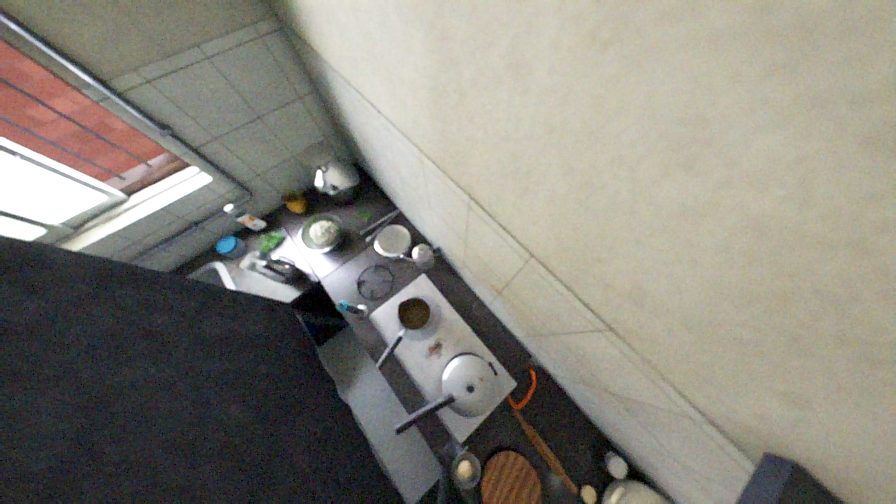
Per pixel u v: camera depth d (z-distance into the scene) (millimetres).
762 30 115
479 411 652
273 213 1222
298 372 734
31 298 337
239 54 758
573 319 460
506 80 245
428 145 487
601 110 193
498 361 946
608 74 174
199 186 944
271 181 1117
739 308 206
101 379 345
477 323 1003
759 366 226
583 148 226
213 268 1120
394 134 587
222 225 1115
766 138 135
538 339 737
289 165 1118
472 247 671
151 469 328
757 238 166
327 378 836
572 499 786
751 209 159
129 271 483
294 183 1200
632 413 525
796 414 227
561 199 290
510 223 426
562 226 320
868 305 145
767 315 192
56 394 301
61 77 646
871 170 116
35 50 548
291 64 859
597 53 171
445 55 290
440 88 338
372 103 586
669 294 254
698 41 132
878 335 150
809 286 161
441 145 444
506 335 983
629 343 371
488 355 864
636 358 373
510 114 269
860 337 157
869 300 143
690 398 339
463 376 676
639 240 241
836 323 162
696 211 185
